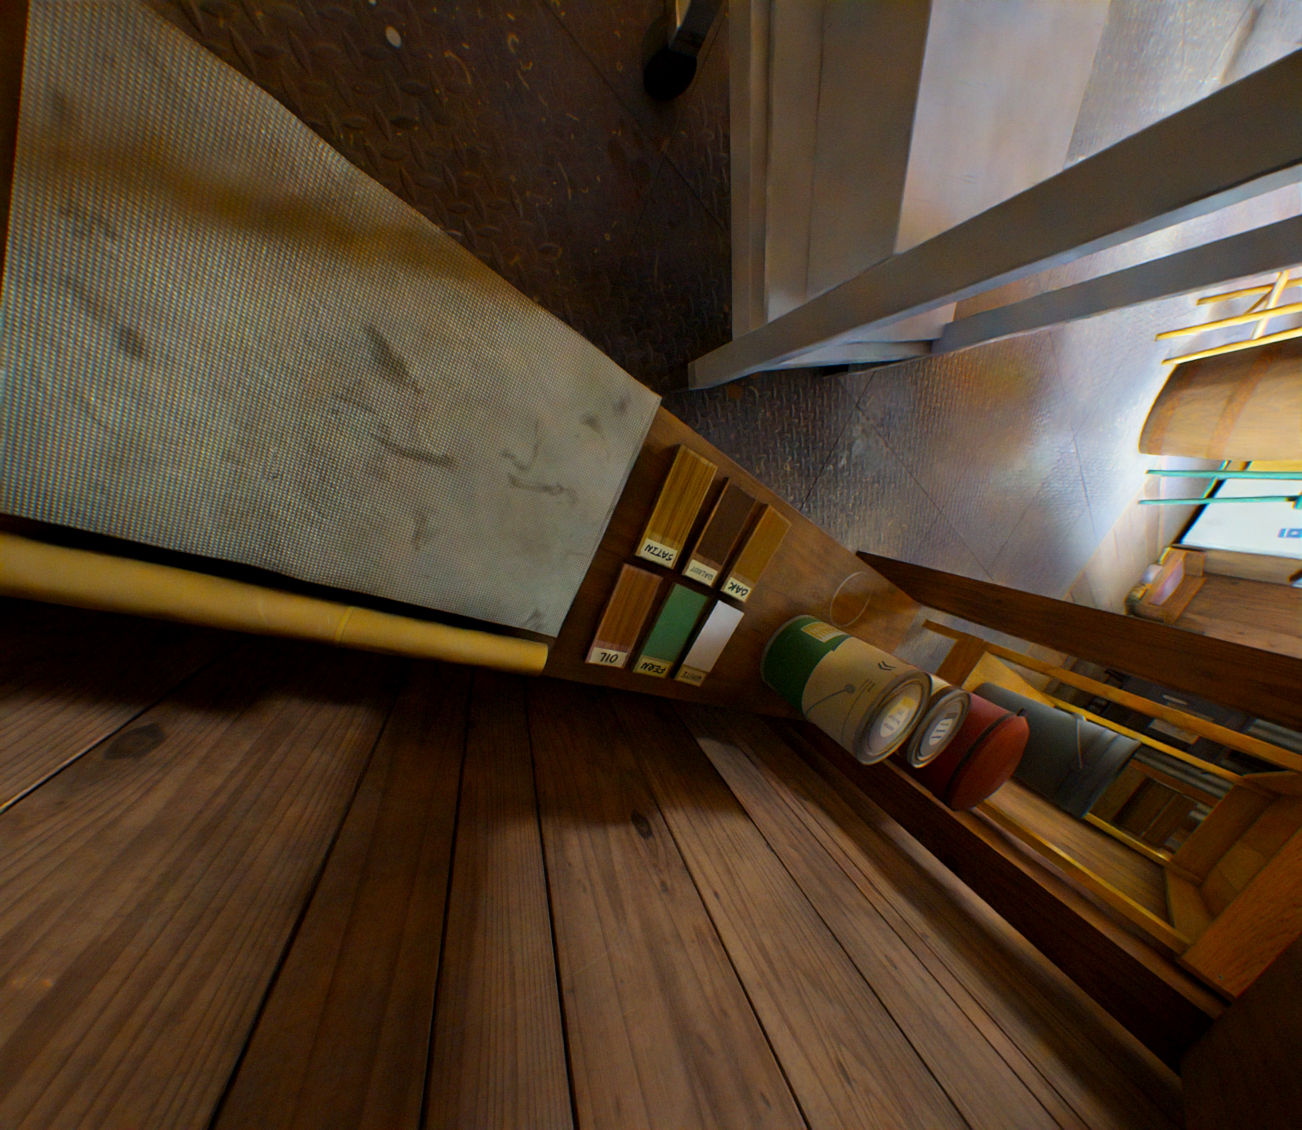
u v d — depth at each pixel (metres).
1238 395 1.299
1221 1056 0.347
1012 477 1.175
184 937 0.198
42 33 0.157
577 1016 0.242
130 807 0.238
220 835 0.245
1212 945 0.682
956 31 0.252
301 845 0.260
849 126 0.299
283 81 0.316
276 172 0.198
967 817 0.995
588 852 0.361
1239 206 1.193
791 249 0.355
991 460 1.078
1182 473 1.680
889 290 0.248
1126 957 0.452
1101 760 0.908
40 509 0.203
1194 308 1.327
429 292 0.242
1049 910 0.512
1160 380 1.430
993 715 0.780
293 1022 0.189
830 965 0.366
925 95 0.258
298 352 0.226
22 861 0.197
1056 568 1.694
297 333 0.223
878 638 0.764
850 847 0.587
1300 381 1.195
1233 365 1.320
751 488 0.466
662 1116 0.217
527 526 0.326
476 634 0.347
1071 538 1.636
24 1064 0.150
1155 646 0.509
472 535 0.307
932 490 0.996
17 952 0.172
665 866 0.387
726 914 0.366
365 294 0.230
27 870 0.195
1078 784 0.923
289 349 0.224
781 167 0.324
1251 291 1.220
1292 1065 0.275
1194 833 1.440
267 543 0.252
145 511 0.221
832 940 0.397
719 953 0.326
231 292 0.206
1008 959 0.504
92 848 0.213
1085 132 0.763
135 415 0.206
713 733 0.753
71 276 0.181
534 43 0.373
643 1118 0.213
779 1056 0.273
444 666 0.542
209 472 0.227
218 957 0.197
